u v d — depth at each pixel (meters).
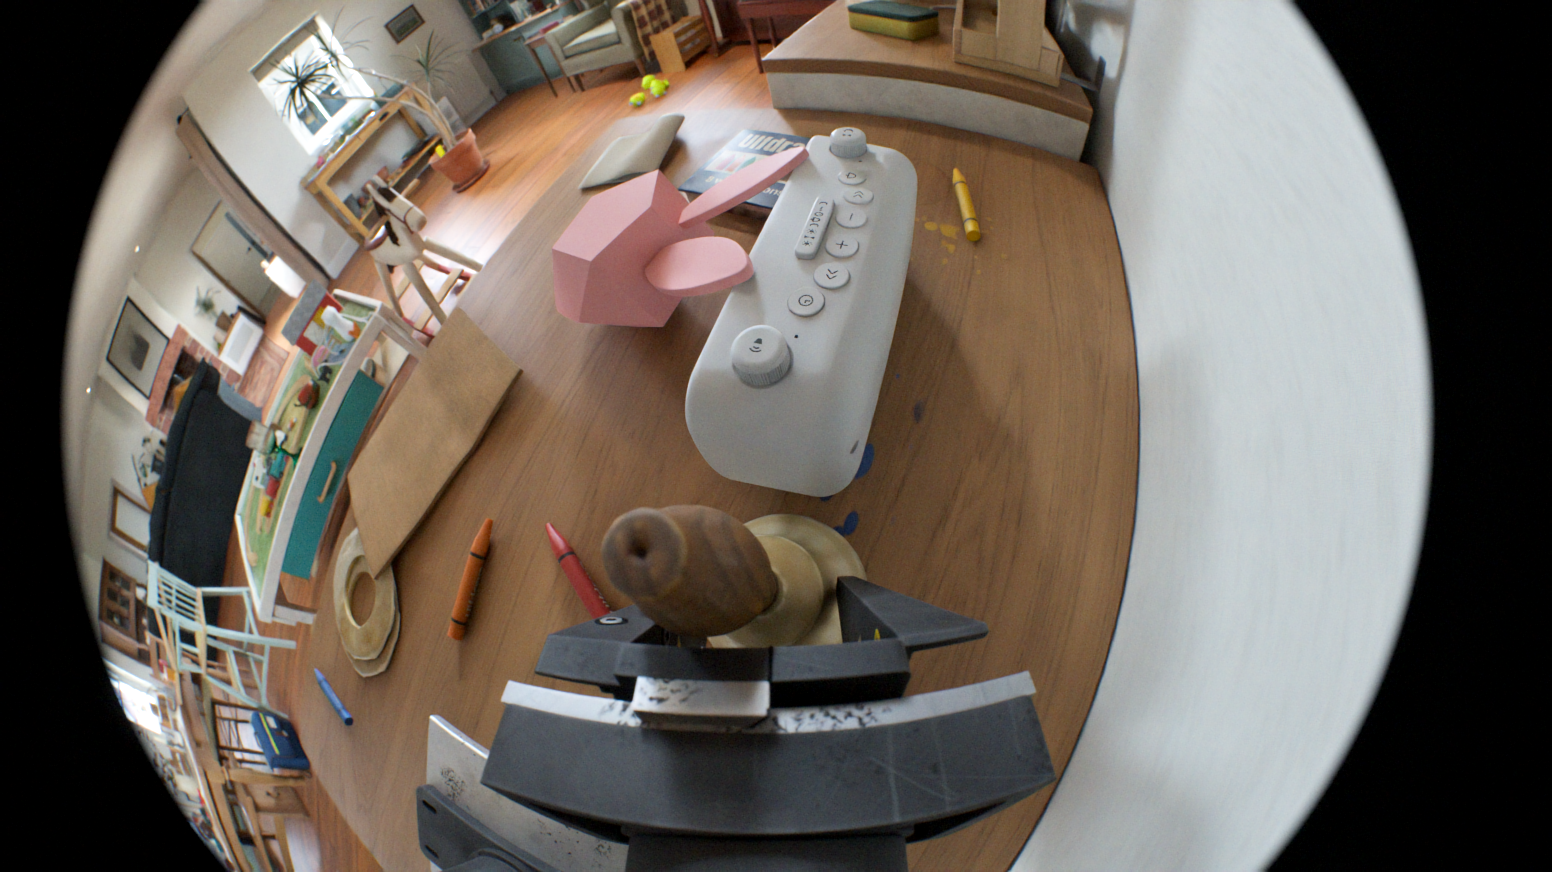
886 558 0.195
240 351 2.924
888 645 0.067
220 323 2.475
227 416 1.554
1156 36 0.108
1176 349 0.154
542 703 0.063
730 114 0.407
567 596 0.218
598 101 2.275
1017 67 0.260
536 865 0.130
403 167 2.430
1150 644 0.115
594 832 0.068
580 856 0.138
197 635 0.530
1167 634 0.106
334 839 0.544
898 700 0.061
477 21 2.402
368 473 0.291
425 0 1.830
